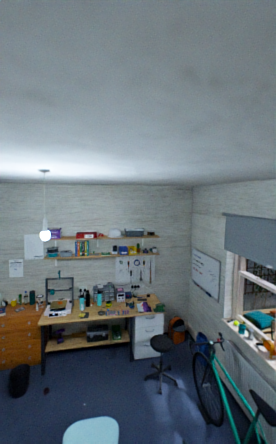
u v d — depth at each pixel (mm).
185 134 685
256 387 2283
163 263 3923
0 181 3036
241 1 225
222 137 712
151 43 283
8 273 3429
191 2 225
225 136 700
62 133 690
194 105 468
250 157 1049
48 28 262
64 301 3321
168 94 420
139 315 3209
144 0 223
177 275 3996
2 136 733
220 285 3057
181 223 3929
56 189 3469
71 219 3551
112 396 2735
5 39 282
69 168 1554
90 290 3704
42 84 389
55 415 2511
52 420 2458
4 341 3089
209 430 2376
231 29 260
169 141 774
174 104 465
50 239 3272
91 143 817
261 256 2286
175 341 3659
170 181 2689
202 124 589
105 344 3676
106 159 1165
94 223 3628
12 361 3132
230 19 246
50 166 1458
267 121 560
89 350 3530
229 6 230
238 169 1486
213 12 237
